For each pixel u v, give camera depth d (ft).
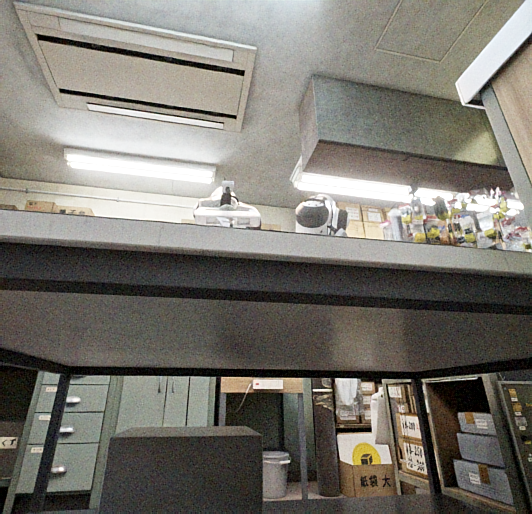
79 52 6.317
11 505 5.838
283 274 1.015
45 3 5.608
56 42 6.503
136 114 7.689
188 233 0.981
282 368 4.684
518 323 1.870
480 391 5.793
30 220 0.917
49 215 0.932
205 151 8.969
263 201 11.236
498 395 4.364
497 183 7.278
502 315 1.695
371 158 6.546
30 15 5.706
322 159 6.582
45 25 5.859
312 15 5.764
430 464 4.678
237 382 7.253
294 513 3.729
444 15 5.741
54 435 4.091
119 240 0.937
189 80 6.865
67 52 6.317
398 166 6.767
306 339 2.405
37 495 3.841
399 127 6.672
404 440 6.133
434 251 1.105
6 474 6.365
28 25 5.860
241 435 2.871
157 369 4.575
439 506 3.987
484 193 7.636
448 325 1.931
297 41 6.187
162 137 8.492
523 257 1.159
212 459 2.763
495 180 7.179
